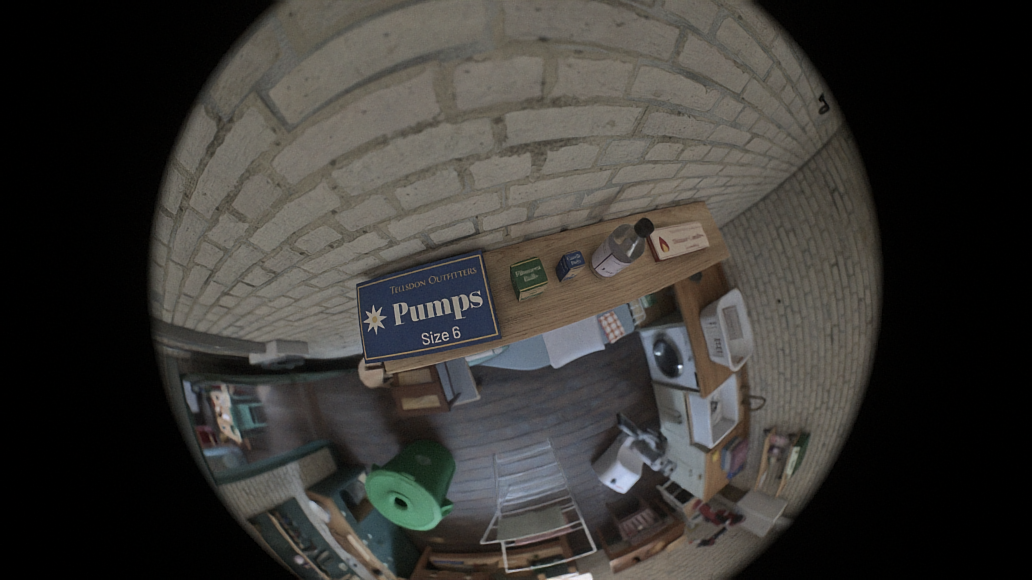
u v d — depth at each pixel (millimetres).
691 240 581
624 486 1502
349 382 2072
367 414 1987
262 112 70
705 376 1287
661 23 92
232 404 1137
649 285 569
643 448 1545
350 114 142
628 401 2081
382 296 442
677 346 1639
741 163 414
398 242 412
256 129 78
